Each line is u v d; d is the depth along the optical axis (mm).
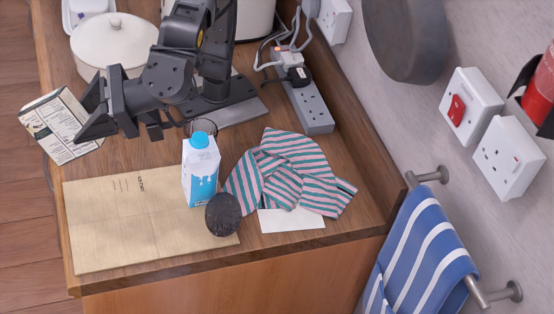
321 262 1330
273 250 1234
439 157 1106
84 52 1352
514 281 957
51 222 2261
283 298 1398
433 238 1009
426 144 1140
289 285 1362
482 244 1024
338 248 1308
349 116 1383
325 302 1480
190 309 1304
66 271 1134
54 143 1044
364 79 1333
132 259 1159
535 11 838
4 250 2164
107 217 1212
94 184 1259
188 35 980
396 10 993
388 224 1299
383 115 1277
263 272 1285
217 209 1161
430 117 1114
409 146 1198
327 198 1306
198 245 1197
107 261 1149
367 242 1328
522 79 760
